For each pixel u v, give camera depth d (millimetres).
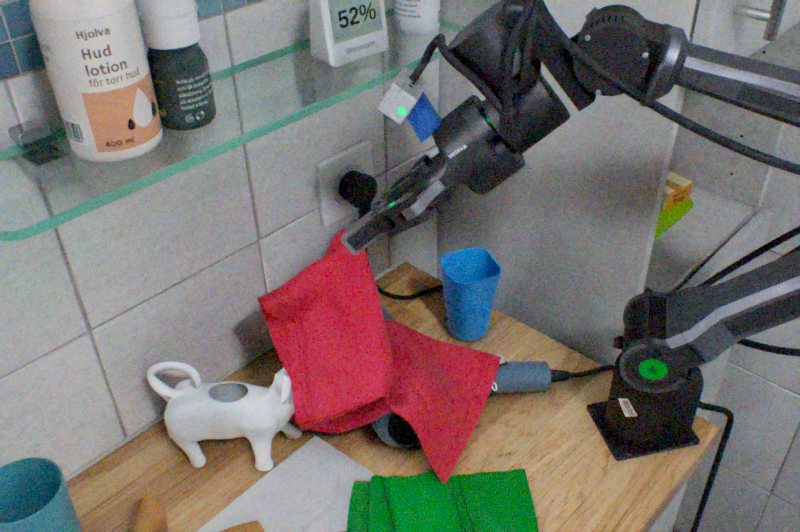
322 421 740
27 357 703
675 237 1129
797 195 1199
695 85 592
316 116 853
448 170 647
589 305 985
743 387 1430
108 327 757
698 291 744
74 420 771
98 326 751
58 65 538
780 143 1181
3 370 690
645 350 724
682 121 588
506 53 600
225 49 731
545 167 932
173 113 612
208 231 803
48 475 697
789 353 716
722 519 1618
